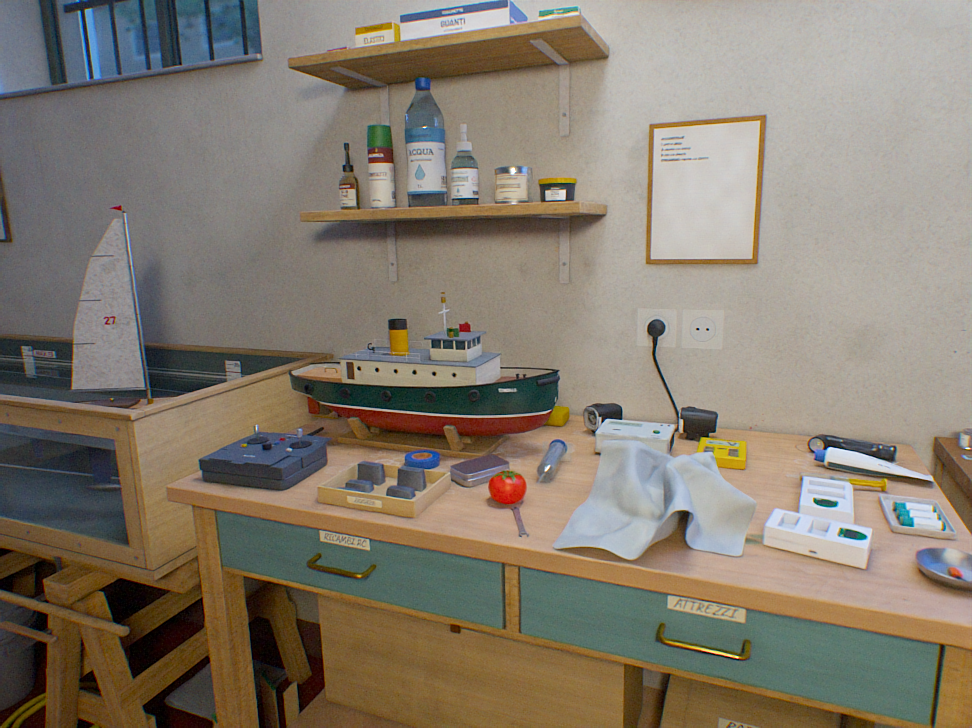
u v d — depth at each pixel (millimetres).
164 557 1180
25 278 2053
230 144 1652
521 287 1427
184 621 2070
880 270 1163
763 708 1234
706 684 1302
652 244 1300
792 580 748
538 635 891
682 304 1304
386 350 1303
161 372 1820
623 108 1276
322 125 1540
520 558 843
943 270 1127
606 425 1202
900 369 1180
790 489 1004
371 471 1047
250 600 1661
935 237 1122
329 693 1443
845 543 774
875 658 728
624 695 1174
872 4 1093
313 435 1253
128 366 1372
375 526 924
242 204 1674
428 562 938
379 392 1194
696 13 1196
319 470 1129
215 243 1732
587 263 1362
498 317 1462
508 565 893
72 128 1851
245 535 1069
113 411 1116
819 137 1159
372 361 1218
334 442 1279
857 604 698
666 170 1263
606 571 800
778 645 767
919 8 1070
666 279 1307
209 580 1123
